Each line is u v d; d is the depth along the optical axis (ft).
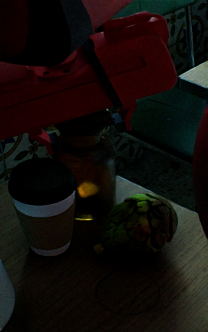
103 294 1.849
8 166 4.835
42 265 1.962
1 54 1.114
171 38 5.827
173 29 5.780
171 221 1.889
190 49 5.052
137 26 1.701
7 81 1.657
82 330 1.731
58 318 1.772
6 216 2.172
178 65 6.168
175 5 4.529
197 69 3.114
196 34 6.164
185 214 2.157
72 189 1.815
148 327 1.733
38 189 1.765
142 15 1.678
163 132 4.297
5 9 1.012
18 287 1.881
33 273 1.932
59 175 1.831
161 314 1.774
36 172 1.841
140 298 1.831
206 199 0.543
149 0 4.272
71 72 1.665
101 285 1.882
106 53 1.692
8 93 1.710
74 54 1.723
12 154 4.806
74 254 2.002
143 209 1.859
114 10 1.177
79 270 1.939
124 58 1.719
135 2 4.173
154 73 1.783
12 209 2.205
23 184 1.792
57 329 1.736
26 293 1.859
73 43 1.093
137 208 1.871
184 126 4.329
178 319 1.754
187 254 1.986
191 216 2.146
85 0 1.059
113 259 1.978
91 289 1.868
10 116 1.773
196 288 1.857
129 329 1.729
